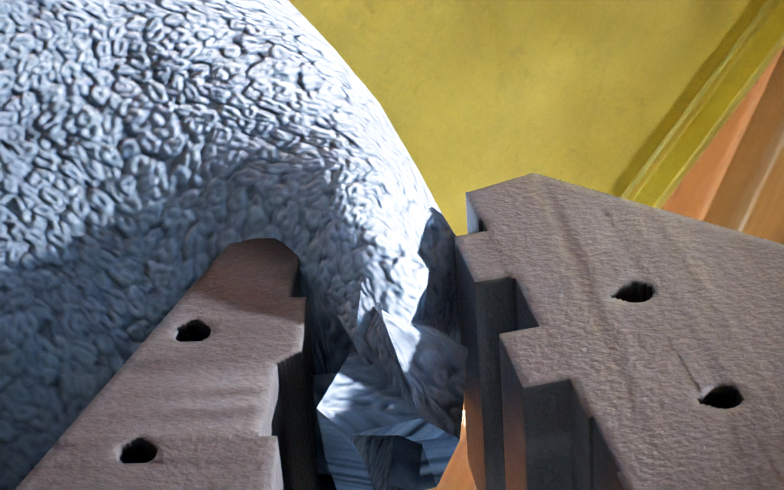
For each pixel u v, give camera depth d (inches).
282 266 4.26
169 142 4.46
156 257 4.36
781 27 8.17
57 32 4.63
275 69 4.58
